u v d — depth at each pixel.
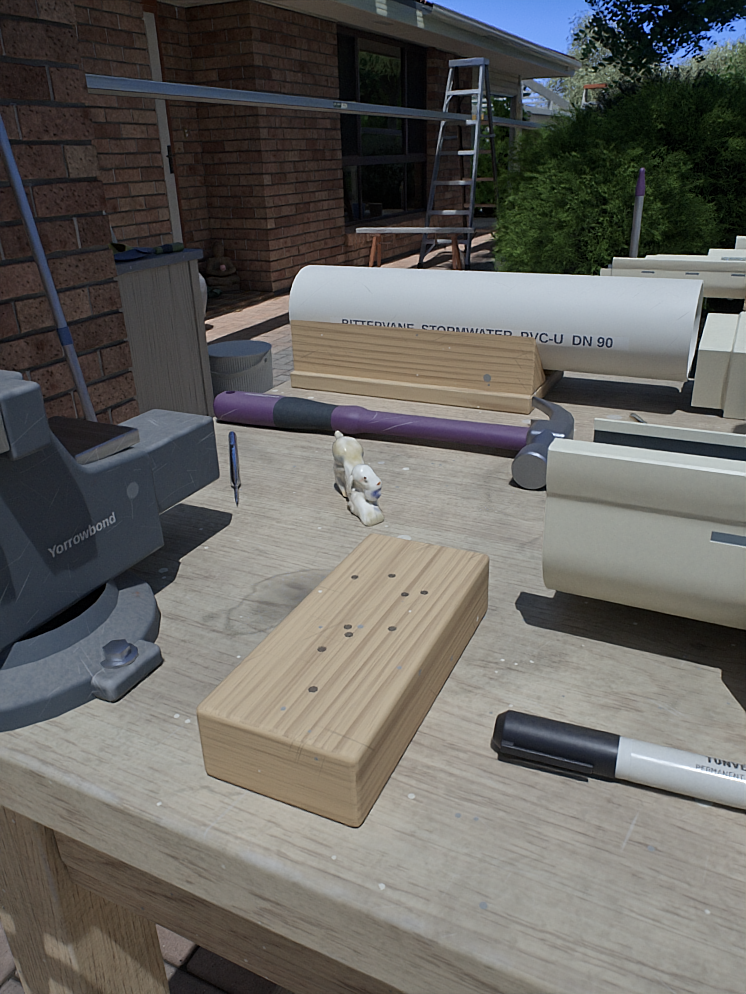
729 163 4.650
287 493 0.557
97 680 0.344
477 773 0.301
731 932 0.238
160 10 5.703
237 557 0.470
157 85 3.581
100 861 0.440
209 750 0.295
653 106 4.745
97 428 0.399
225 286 6.520
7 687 0.333
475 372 0.720
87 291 2.027
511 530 0.493
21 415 0.308
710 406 0.684
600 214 4.446
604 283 0.681
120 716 0.338
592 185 4.703
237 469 0.584
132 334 2.262
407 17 6.948
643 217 4.366
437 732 0.323
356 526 0.504
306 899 0.262
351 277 0.780
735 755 0.306
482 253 8.917
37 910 0.486
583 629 0.389
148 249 2.486
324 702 0.290
